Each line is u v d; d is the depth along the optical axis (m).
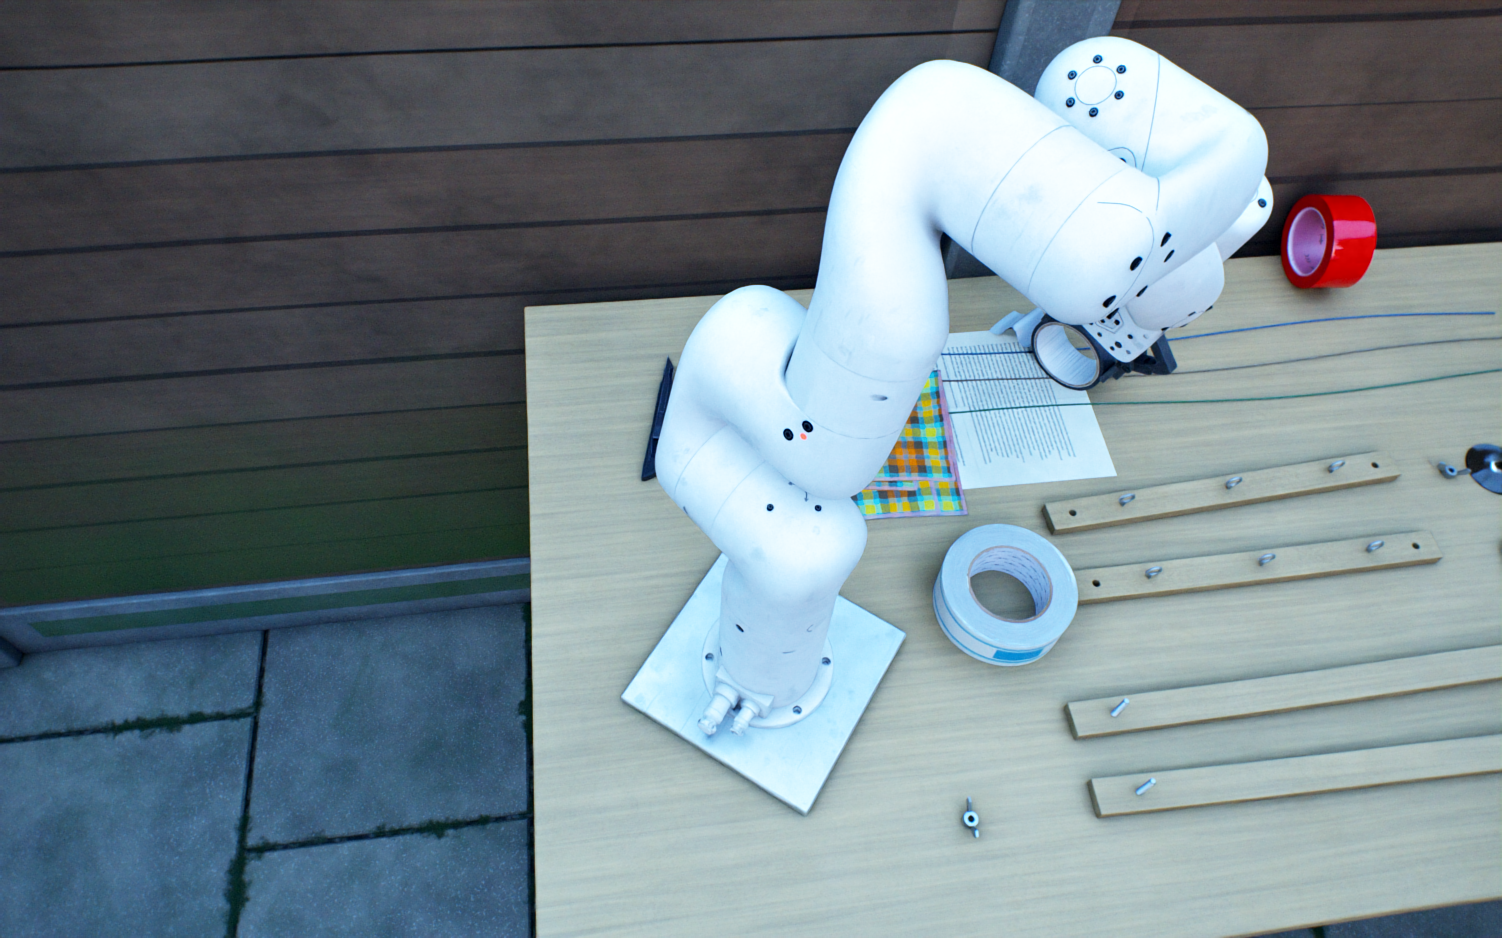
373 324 1.278
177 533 1.605
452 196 1.128
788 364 0.685
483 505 1.657
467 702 1.845
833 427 0.651
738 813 0.946
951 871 0.931
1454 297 1.329
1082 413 1.200
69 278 1.151
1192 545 1.118
